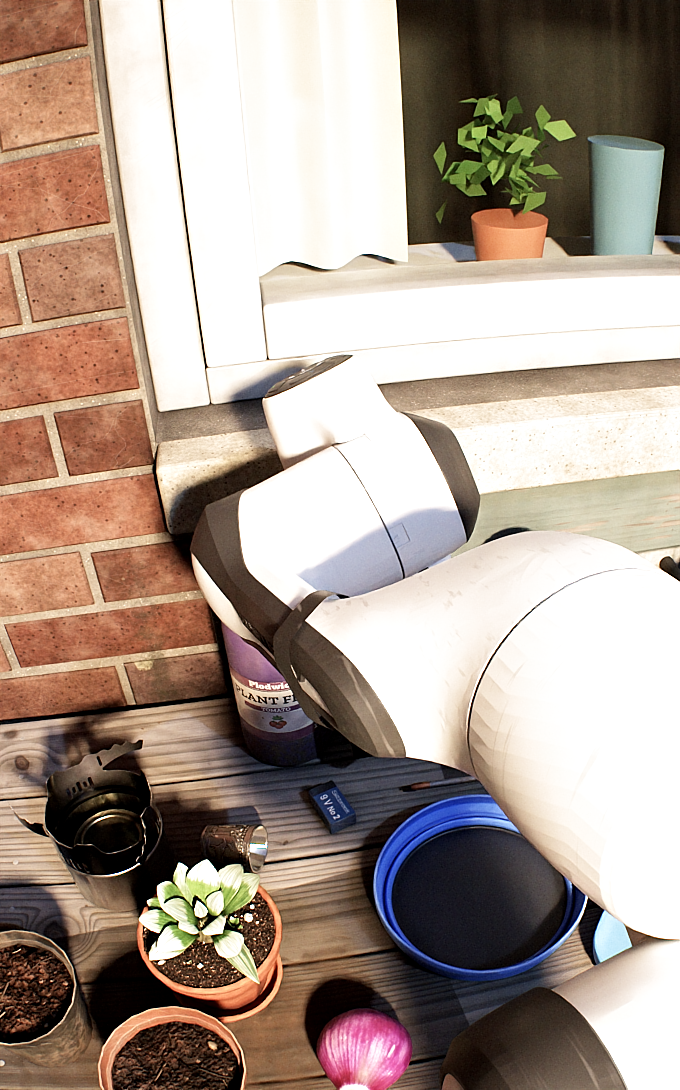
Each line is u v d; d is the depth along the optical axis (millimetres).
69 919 710
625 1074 202
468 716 312
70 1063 594
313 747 839
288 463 609
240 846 728
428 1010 632
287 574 463
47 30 528
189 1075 525
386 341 785
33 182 601
